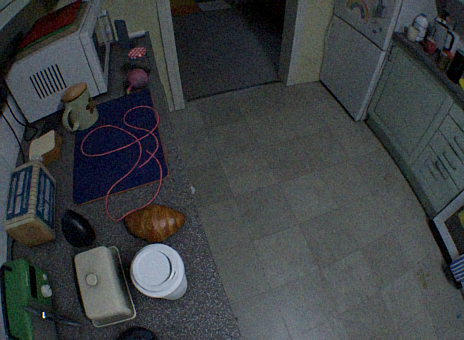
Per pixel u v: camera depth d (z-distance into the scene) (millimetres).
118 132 745
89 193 630
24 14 762
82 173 666
